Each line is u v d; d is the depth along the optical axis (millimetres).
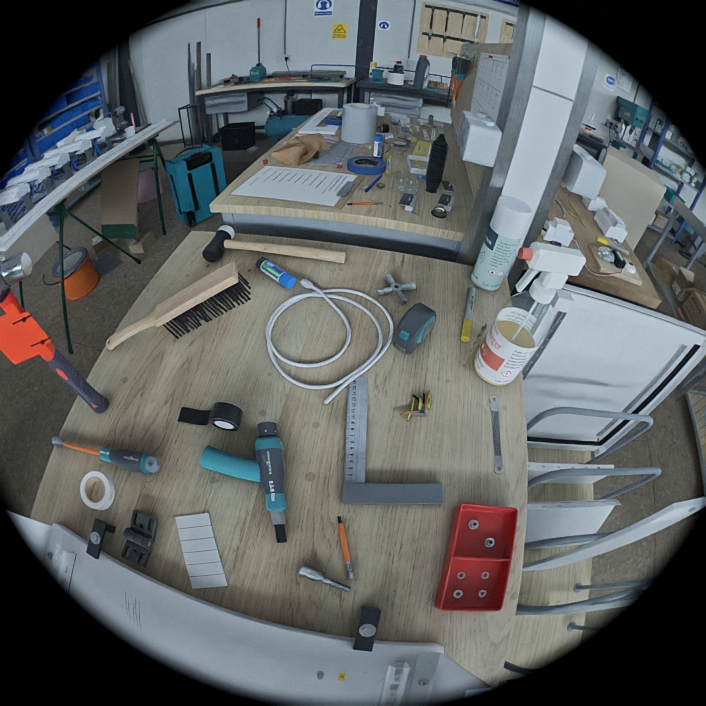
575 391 734
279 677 228
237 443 450
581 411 583
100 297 1768
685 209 1440
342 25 2260
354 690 221
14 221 897
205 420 463
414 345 548
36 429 1173
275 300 623
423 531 386
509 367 481
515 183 549
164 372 512
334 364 543
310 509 400
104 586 263
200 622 265
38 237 1020
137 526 341
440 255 865
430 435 475
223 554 348
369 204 818
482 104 697
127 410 461
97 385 482
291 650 257
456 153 1151
